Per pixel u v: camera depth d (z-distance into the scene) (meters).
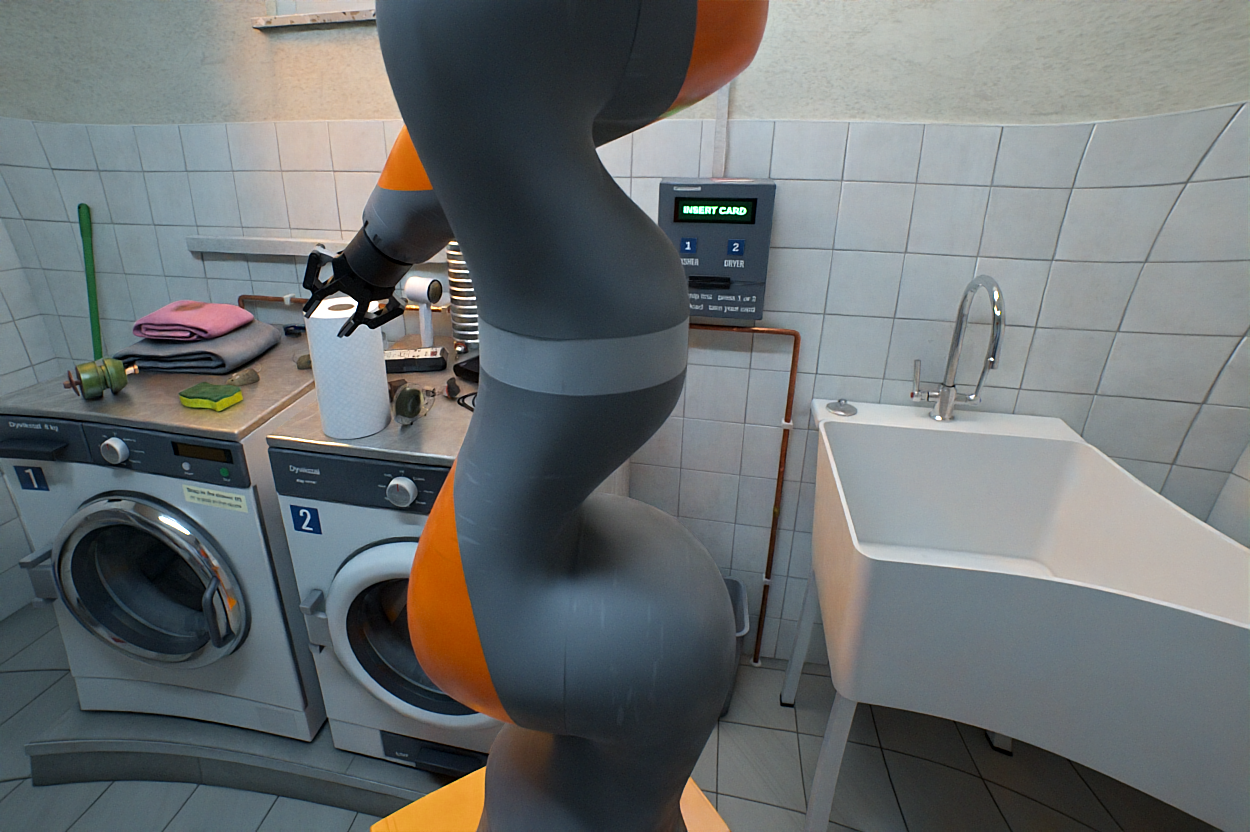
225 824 1.452
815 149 1.374
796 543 1.711
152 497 1.301
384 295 0.823
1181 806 1.047
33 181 1.847
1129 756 1.037
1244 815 1.026
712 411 1.633
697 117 1.410
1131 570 1.201
